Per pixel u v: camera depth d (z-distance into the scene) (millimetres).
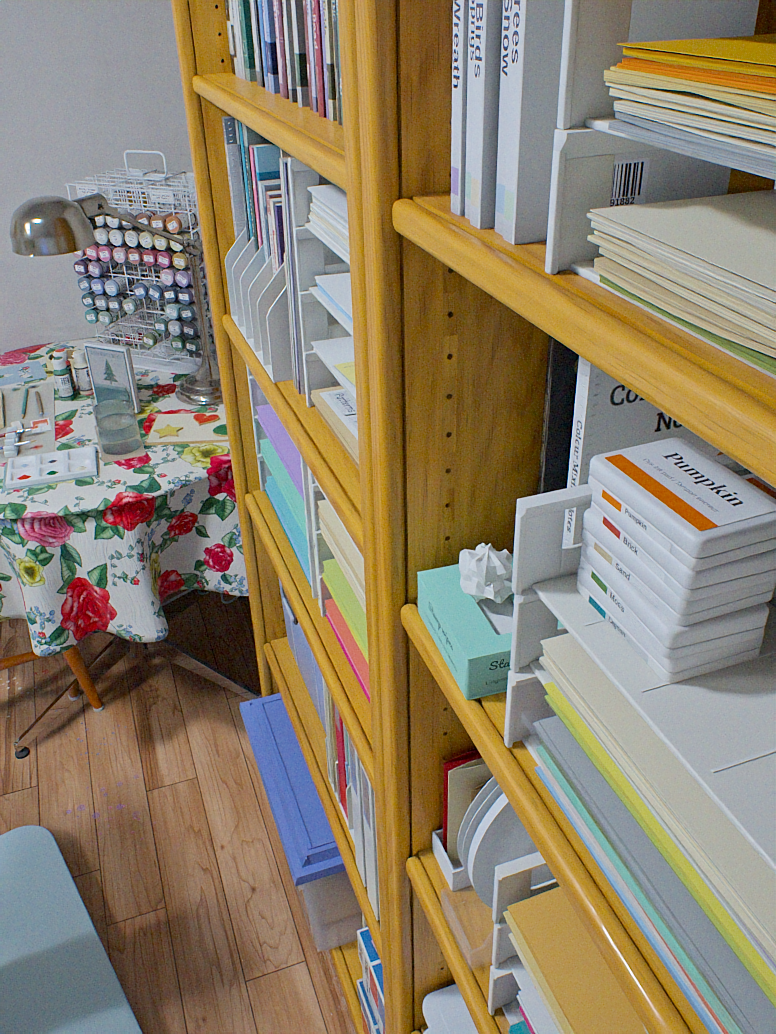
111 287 2136
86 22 2096
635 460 495
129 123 2230
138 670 2407
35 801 2038
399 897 970
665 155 491
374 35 539
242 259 1281
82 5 2078
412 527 729
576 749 561
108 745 2179
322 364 1074
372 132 569
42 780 2090
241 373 1450
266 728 1688
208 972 1684
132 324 2211
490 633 663
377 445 692
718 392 322
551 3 430
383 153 574
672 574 451
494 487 738
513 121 460
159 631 1802
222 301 1383
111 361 1989
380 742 897
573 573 563
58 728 2231
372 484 741
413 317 638
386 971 1110
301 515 1287
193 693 2326
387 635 783
